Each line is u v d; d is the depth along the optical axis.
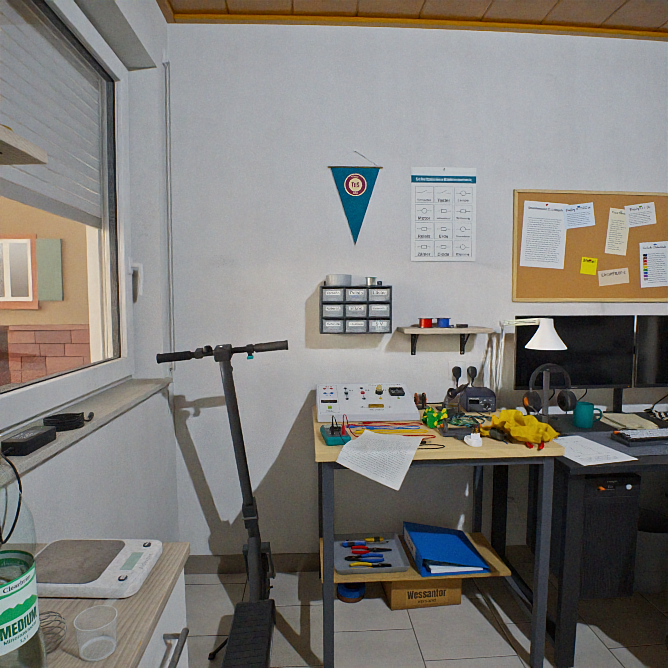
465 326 2.070
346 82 2.094
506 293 2.196
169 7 1.931
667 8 1.933
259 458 2.193
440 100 2.120
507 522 2.275
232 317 2.142
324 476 1.508
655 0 1.882
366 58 2.091
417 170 2.132
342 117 2.104
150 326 1.979
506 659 1.656
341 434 1.574
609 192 2.173
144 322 1.976
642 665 1.603
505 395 2.230
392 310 2.175
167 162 2.062
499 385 2.146
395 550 2.038
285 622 1.871
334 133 2.107
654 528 2.170
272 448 2.192
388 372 2.195
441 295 2.182
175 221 2.100
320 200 2.125
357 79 2.096
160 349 1.987
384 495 2.235
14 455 0.975
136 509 1.657
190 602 1.995
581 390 2.247
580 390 2.247
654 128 2.177
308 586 2.115
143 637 0.629
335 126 2.105
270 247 2.129
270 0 1.924
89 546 0.822
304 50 2.075
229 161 2.093
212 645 1.738
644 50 2.149
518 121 2.144
